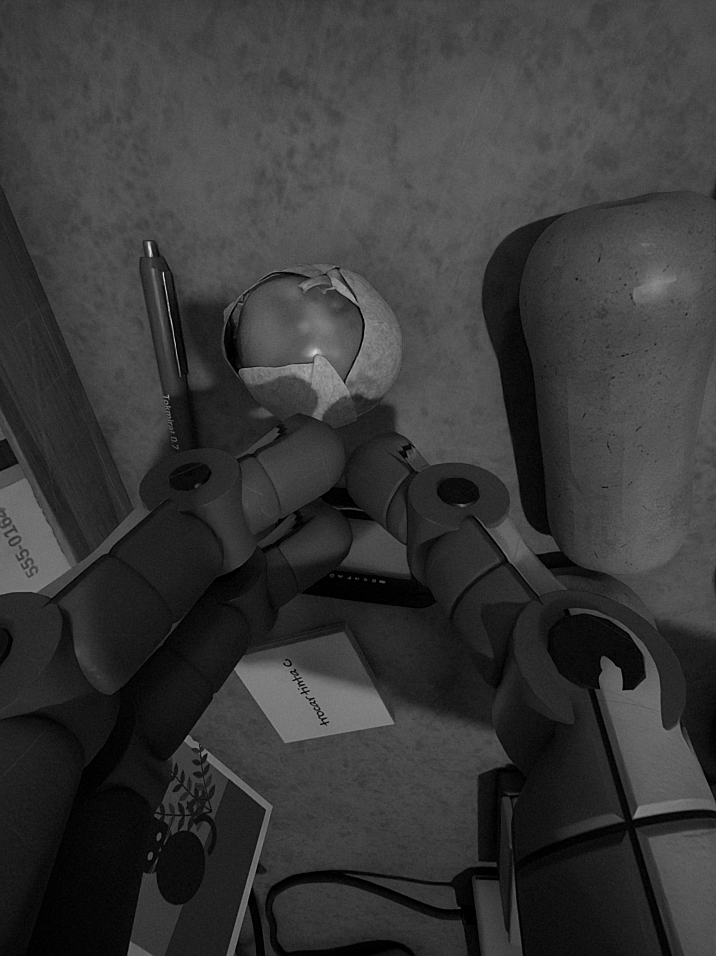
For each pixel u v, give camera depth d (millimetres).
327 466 83
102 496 213
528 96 146
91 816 57
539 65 143
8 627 52
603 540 161
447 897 360
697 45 137
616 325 121
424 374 188
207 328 190
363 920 392
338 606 246
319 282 137
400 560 213
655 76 141
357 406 151
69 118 164
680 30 136
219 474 73
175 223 174
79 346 200
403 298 176
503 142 152
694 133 145
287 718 278
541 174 155
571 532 170
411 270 172
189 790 290
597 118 147
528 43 141
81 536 198
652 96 143
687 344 123
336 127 156
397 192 162
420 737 283
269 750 307
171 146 164
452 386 189
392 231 167
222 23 147
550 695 53
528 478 202
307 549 93
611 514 155
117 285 187
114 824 58
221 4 145
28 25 154
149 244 172
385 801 316
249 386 150
